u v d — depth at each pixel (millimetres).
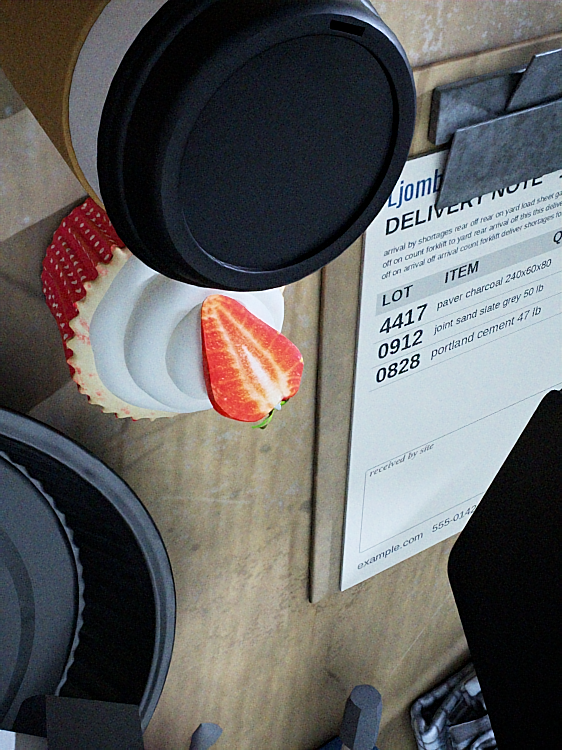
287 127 188
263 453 403
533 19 357
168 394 278
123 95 176
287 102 184
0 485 336
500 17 348
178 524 398
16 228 290
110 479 318
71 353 279
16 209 287
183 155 177
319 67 183
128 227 190
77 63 194
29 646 385
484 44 351
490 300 420
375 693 502
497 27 350
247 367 268
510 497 121
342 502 443
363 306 379
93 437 349
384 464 441
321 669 519
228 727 499
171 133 173
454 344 423
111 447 356
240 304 269
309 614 485
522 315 438
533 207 403
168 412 304
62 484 332
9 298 302
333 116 192
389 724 596
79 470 309
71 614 389
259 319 271
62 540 365
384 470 444
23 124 275
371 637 529
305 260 207
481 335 430
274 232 201
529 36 360
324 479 427
